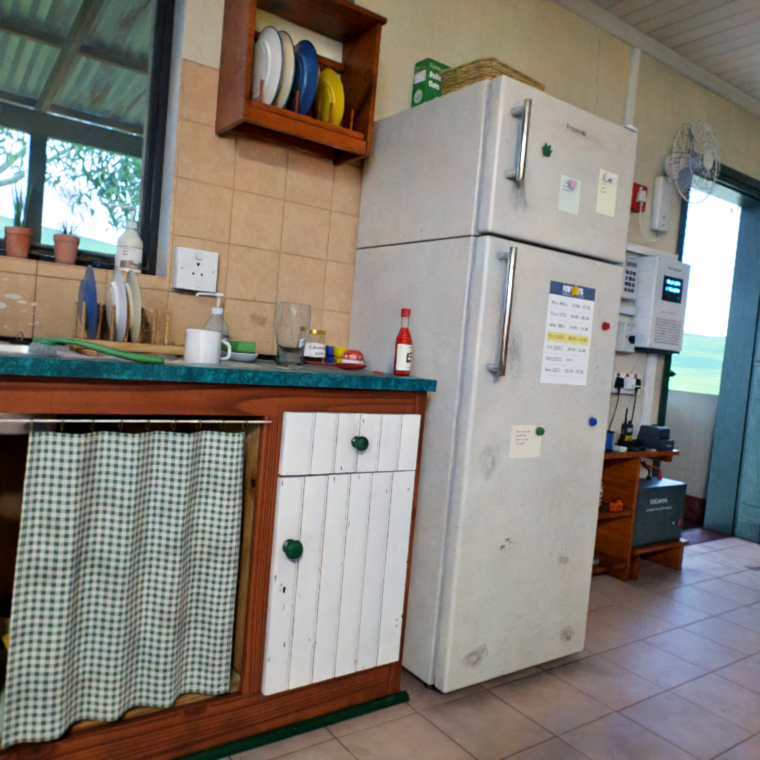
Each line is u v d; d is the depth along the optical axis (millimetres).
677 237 3430
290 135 2100
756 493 3966
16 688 1269
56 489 1275
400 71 2344
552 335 1941
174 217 1933
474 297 1792
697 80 3383
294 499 1579
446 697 1890
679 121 3346
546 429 1965
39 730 1285
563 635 2105
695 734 1812
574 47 2849
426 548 1909
